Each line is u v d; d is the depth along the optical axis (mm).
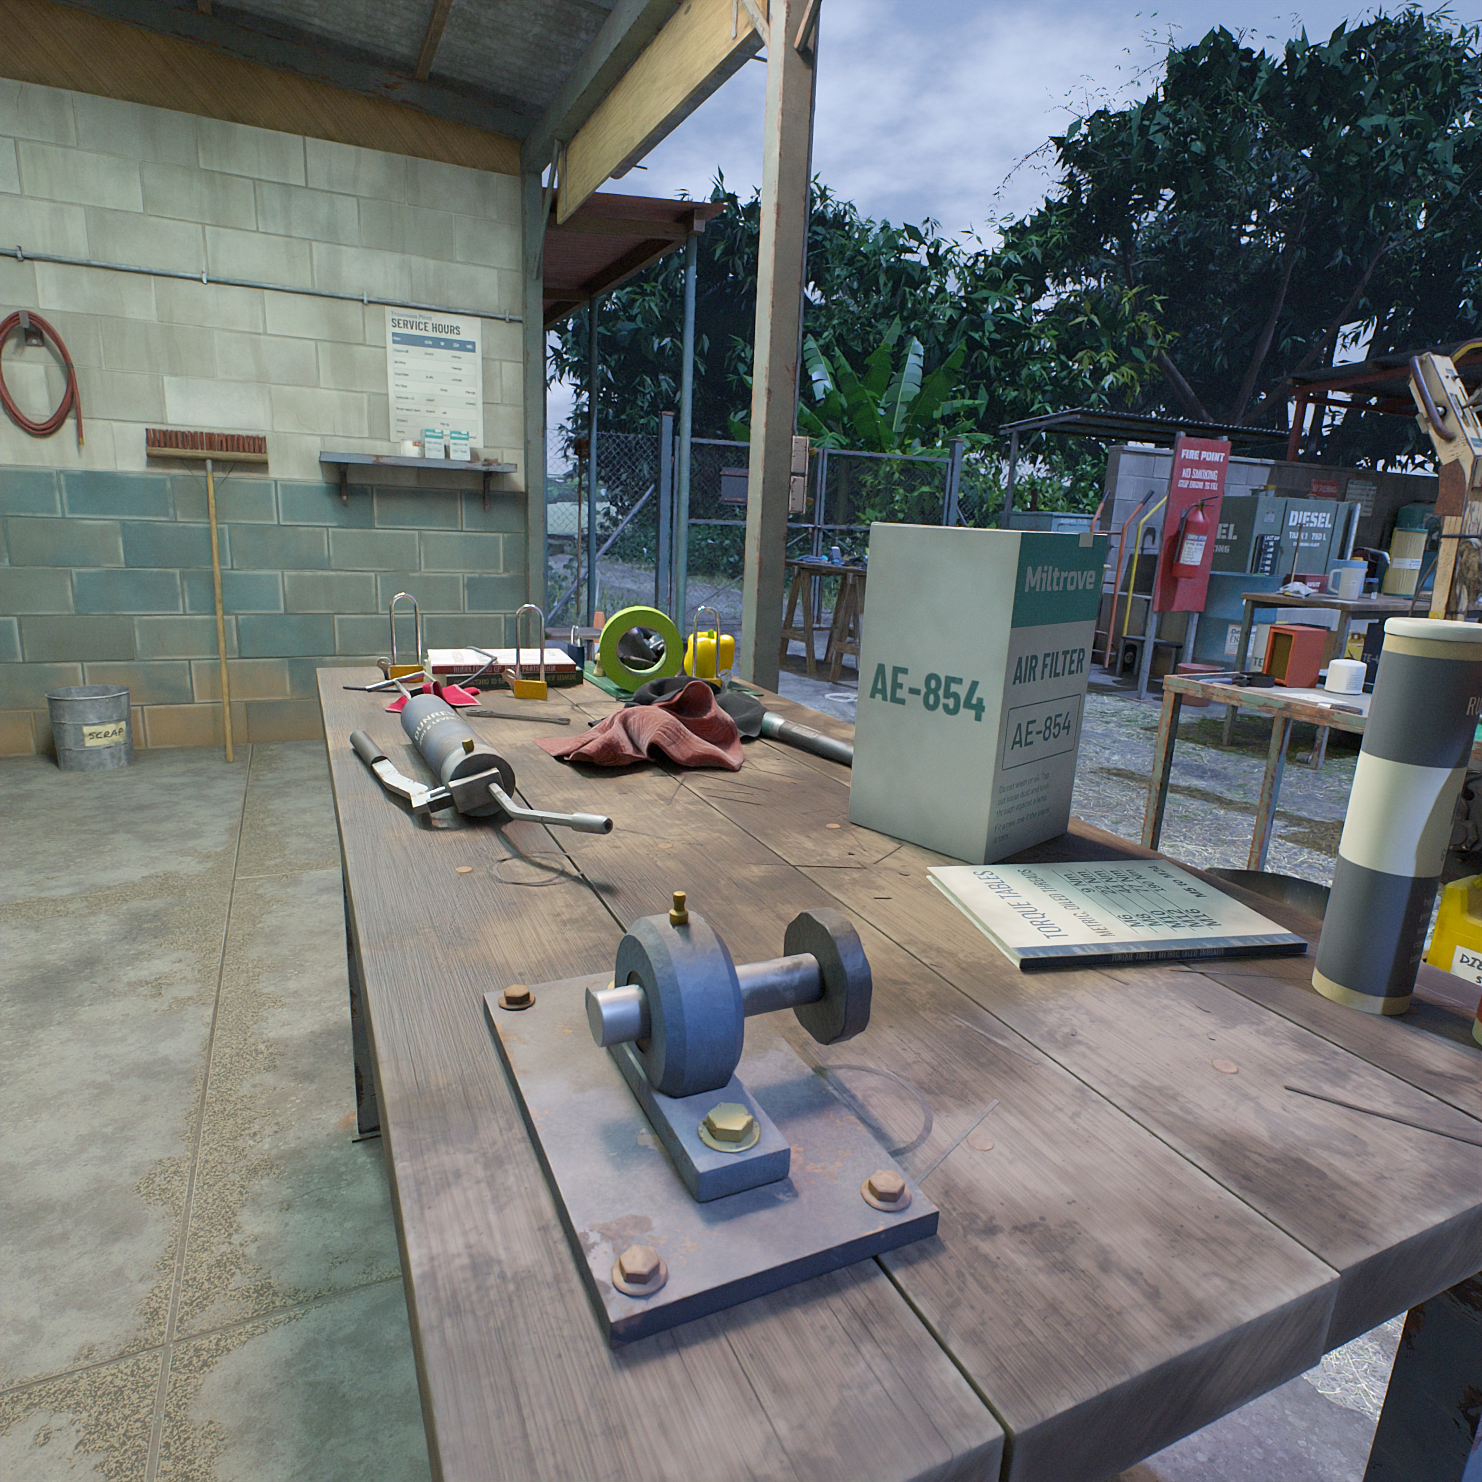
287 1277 1390
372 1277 1397
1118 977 608
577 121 3608
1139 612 7715
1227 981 608
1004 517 9897
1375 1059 524
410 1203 385
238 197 3828
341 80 3794
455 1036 506
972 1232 383
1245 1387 357
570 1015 509
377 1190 1573
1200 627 6514
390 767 940
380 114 4016
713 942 422
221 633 3958
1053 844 855
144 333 3802
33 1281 1363
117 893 2668
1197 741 5243
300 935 2465
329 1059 1931
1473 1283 555
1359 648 7083
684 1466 284
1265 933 663
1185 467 6065
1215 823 3796
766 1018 538
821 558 7030
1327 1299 369
